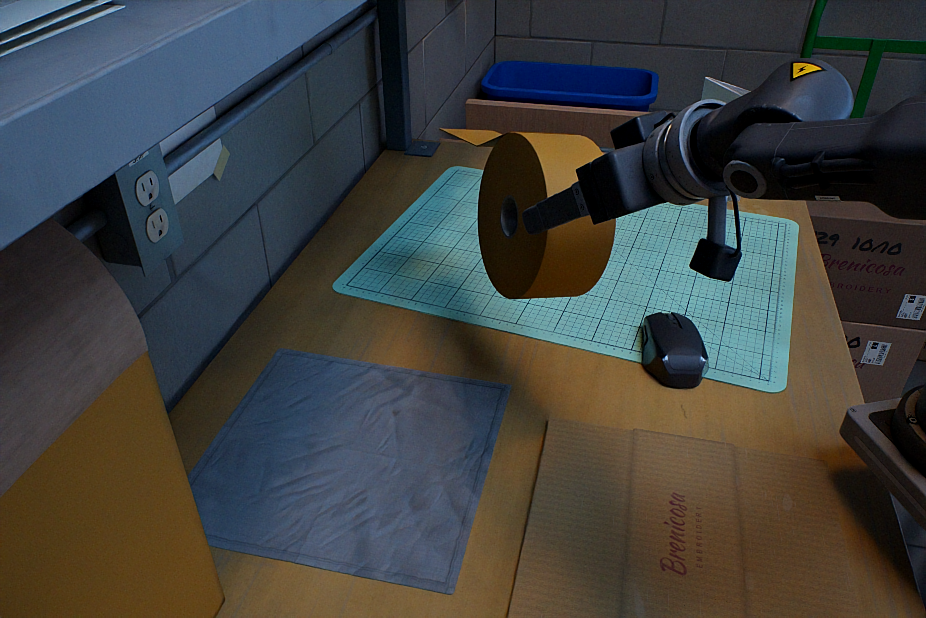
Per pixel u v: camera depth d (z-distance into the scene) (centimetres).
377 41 138.1
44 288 31.8
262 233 104.1
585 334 95.0
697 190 52.5
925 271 185.2
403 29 132.5
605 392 86.2
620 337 94.4
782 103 43.9
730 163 44.3
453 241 114.8
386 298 102.1
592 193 57.9
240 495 74.0
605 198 56.6
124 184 66.6
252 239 101.0
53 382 31.2
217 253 92.7
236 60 31.3
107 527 35.7
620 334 94.9
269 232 105.9
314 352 92.9
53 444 31.4
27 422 29.9
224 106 90.1
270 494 74.1
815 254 111.0
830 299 101.3
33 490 30.6
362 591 65.1
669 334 88.4
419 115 170.5
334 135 124.2
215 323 94.4
